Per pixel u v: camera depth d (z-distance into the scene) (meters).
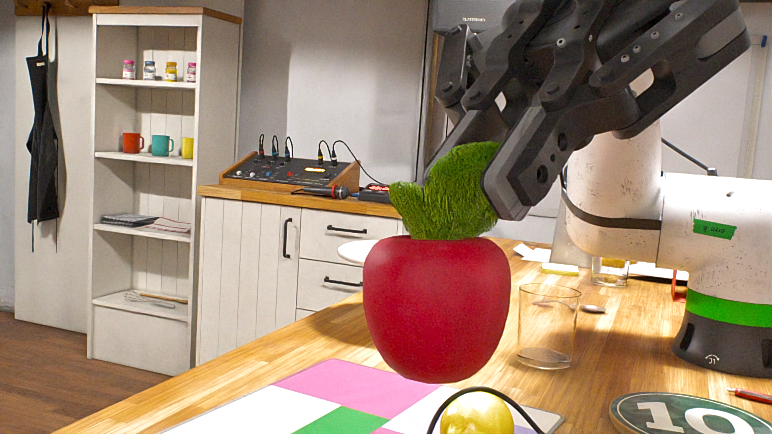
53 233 3.970
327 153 3.446
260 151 3.244
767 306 0.962
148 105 3.639
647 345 1.081
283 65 3.485
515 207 0.252
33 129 3.870
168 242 3.669
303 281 2.871
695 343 1.006
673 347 1.054
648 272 1.682
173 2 3.553
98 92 3.423
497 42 0.297
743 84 2.765
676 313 1.299
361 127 3.370
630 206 0.987
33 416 2.874
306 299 2.874
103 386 3.230
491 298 0.239
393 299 0.238
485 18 2.185
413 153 3.287
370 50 3.321
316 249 2.838
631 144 0.936
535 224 3.113
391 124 3.317
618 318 1.234
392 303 0.238
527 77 0.296
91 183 3.460
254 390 0.794
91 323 3.542
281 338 0.995
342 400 0.782
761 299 0.960
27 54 3.925
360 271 2.776
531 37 0.295
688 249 0.987
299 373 0.857
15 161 4.026
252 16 3.525
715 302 0.986
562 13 0.299
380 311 0.243
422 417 0.751
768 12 2.723
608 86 0.246
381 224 2.727
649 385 0.903
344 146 3.410
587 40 0.266
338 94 3.398
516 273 1.573
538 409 0.794
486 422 0.633
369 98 3.342
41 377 3.287
